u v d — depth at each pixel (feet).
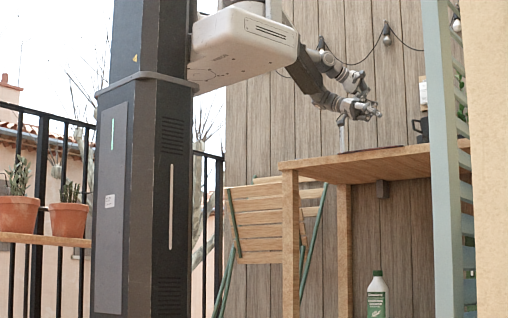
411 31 8.701
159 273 5.075
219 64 5.887
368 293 7.465
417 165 7.446
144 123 5.233
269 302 9.445
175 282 5.167
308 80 7.202
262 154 9.899
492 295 3.101
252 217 8.936
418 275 8.167
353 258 8.750
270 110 9.955
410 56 8.661
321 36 9.451
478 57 3.313
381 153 6.995
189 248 5.381
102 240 5.381
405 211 8.401
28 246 7.098
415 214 8.313
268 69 6.025
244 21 5.315
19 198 6.517
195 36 5.546
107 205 5.381
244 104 10.245
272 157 9.781
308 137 9.453
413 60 8.627
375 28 9.041
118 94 5.481
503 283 3.077
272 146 9.810
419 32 8.628
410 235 8.314
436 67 3.593
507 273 3.073
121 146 5.320
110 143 5.467
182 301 5.190
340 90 9.243
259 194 8.804
